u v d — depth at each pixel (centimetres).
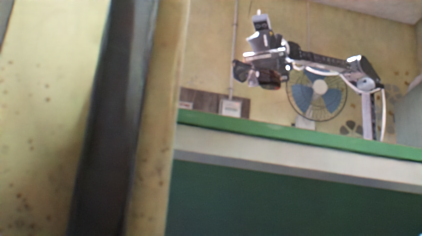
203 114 123.8
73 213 70.0
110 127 79.8
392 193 156.7
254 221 175.9
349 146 133.2
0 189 72.1
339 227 181.2
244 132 125.6
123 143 79.4
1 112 76.1
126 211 72.2
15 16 82.3
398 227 181.5
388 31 474.0
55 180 74.7
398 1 461.0
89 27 85.5
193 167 141.3
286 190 154.5
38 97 78.5
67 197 74.4
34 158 75.0
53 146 76.5
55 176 75.0
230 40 418.4
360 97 436.1
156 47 87.8
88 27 85.4
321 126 413.7
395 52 466.9
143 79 80.7
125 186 76.1
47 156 75.7
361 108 432.2
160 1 91.5
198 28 413.6
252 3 439.2
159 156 80.8
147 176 79.0
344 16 464.8
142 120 82.2
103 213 74.6
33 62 80.4
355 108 430.3
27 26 82.3
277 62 174.8
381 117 434.7
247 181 149.0
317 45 443.2
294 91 392.6
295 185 151.5
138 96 82.1
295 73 425.4
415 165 138.7
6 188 72.4
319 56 207.2
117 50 85.0
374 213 170.3
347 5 464.9
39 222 72.0
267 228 181.7
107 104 81.0
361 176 132.3
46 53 81.6
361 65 221.9
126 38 86.3
